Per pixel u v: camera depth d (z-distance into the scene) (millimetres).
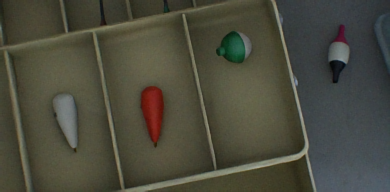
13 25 866
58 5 870
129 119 764
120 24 750
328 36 982
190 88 770
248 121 763
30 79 772
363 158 952
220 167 754
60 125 750
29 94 769
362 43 980
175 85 770
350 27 984
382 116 962
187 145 759
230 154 757
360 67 974
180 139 760
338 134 958
